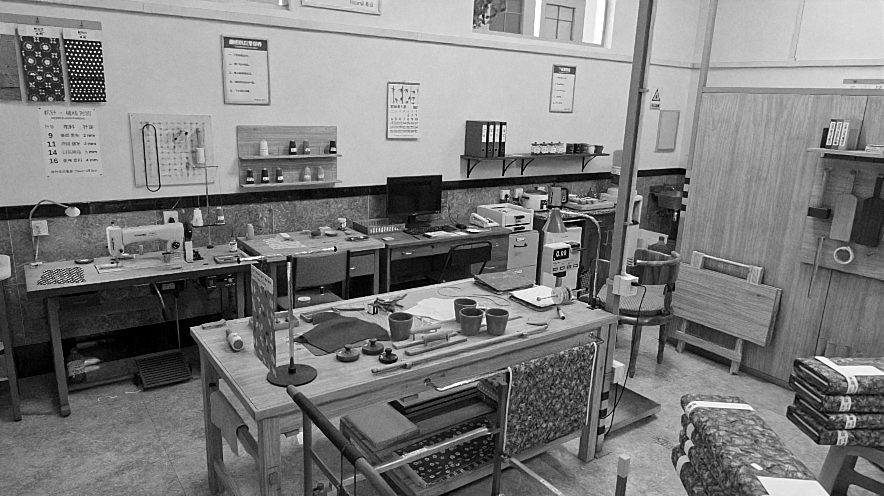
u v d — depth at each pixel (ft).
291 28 14.067
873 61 18.236
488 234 16.193
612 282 9.816
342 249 13.546
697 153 14.394
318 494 6.503
